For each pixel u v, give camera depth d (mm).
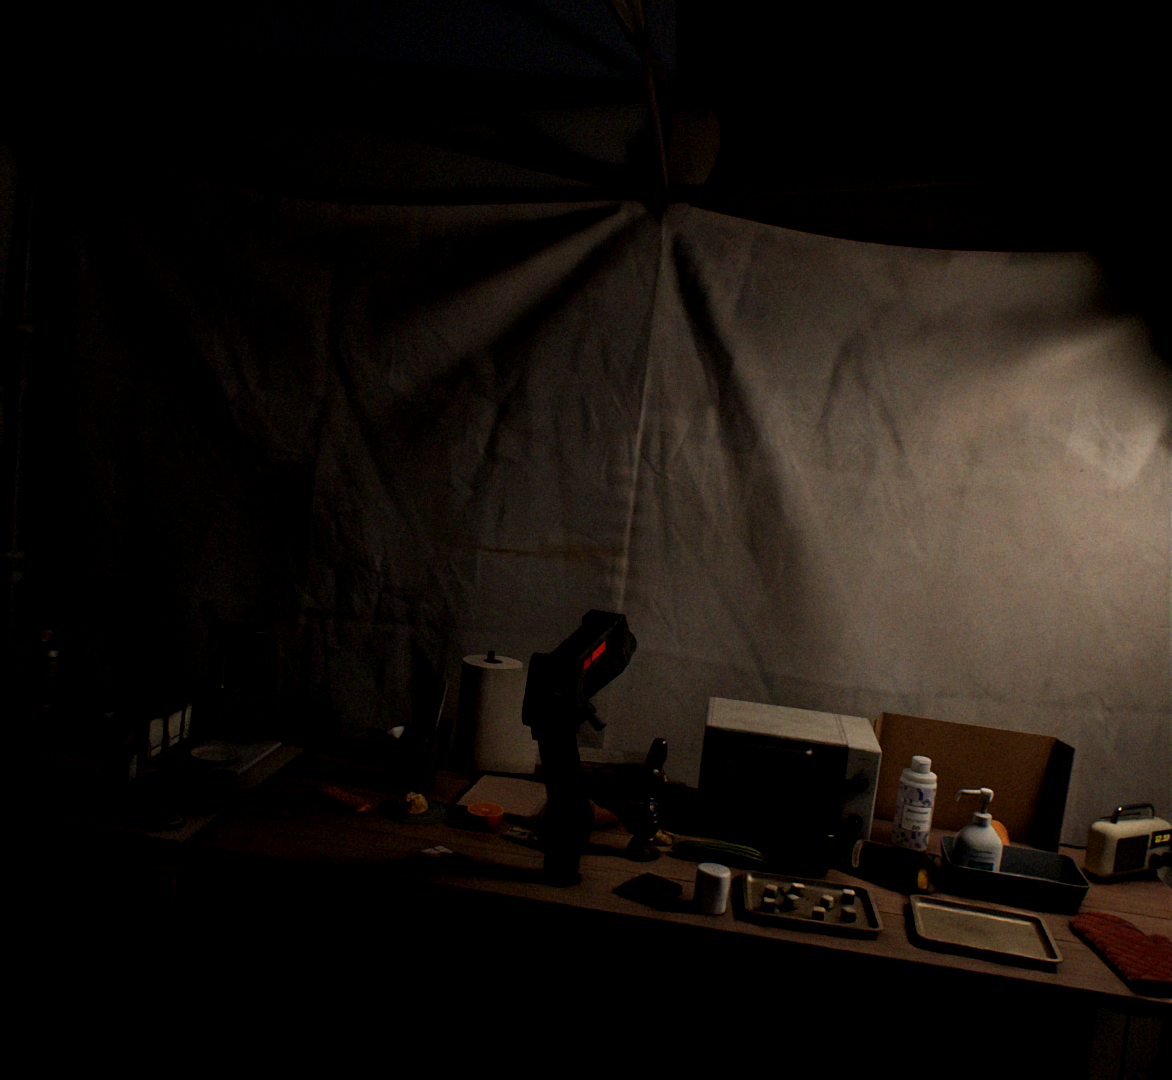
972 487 2639
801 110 2598
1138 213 2558
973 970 1890
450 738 2847
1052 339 2545
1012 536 2630
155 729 2456
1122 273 2556
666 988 2852
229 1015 2516
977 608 2655
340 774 2493
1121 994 1862
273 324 2805
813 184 2579
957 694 2675
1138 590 2587
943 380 2580
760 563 2722
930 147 2524
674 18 2430
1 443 2881
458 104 2669
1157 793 2637
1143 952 1988
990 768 2533
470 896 1994
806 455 2669
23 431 2901
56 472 2911
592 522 2748
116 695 2964
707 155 2617
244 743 2591
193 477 2873
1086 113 2511
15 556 2927
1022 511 2622
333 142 2781
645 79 1998
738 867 2217
